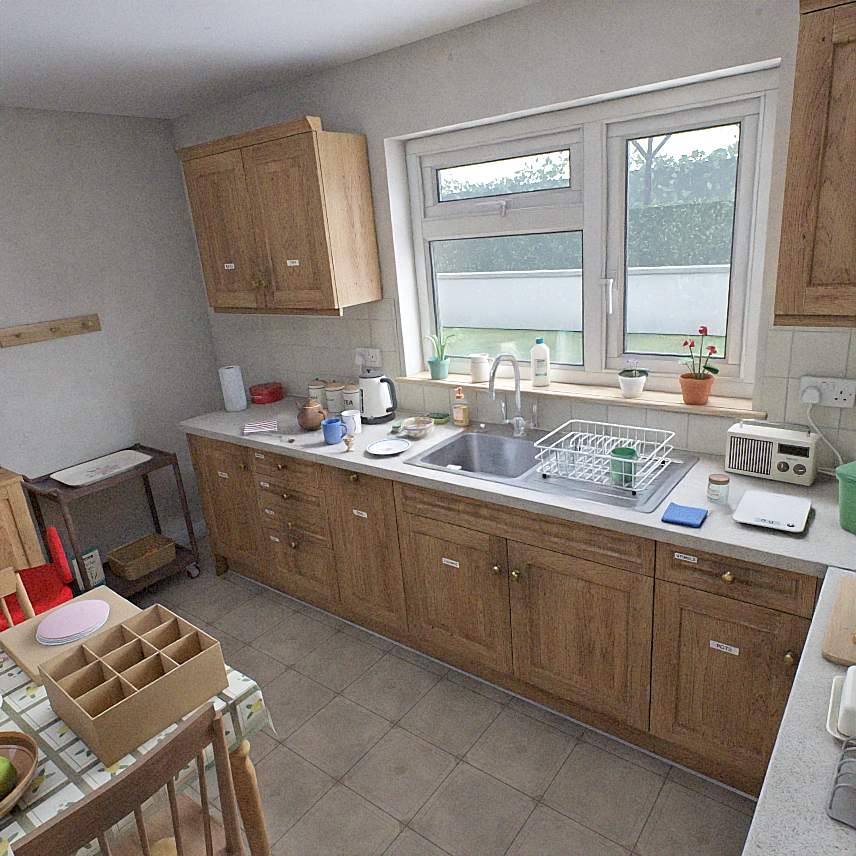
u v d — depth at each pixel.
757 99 1.954
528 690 2.374
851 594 1.347
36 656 1.619
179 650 1.491
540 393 2.530
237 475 3.058
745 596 1.678
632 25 1.965
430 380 2.879
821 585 1.551
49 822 1.029
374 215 2.817
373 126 2.676
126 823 1.274
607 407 2.398
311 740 2.299
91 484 2.956
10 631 1.739
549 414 2.564
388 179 2.717
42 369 3.143
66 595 2.419
